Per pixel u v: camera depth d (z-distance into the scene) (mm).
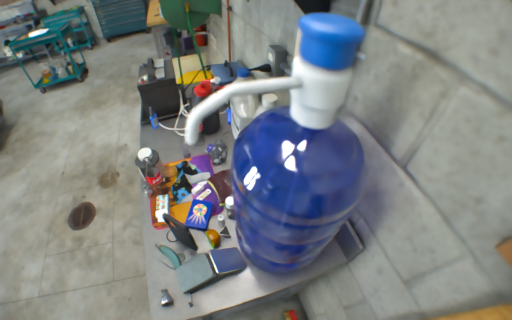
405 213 407
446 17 243
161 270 602
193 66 2275
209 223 708
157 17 2207
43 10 3626
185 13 1352
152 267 606
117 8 3854
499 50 196
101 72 3290
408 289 422
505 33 185
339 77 259
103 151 2078
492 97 219
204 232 687
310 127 326
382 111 415
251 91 250
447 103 282
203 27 2102
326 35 220
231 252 619
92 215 1609
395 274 459
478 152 250
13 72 3696
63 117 2490
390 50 353
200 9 1347
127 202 1702
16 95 2988
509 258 211
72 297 1193
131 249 1449
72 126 2359
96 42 4416
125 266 1366
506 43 187
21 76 3505
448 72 267
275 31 765
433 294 356
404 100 356
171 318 516
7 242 1391
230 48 1368
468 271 284
